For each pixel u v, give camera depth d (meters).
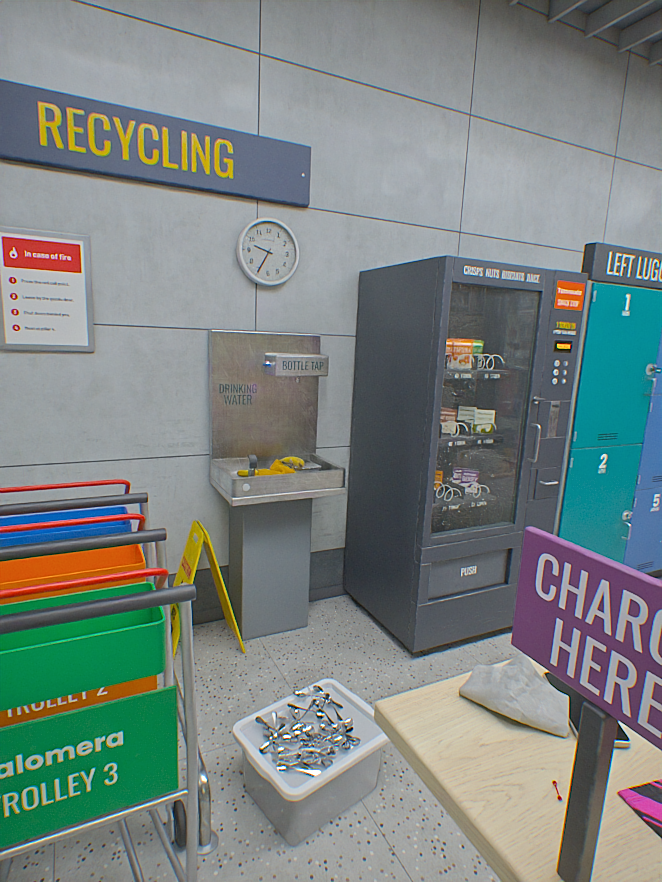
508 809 0.606
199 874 1.454
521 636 0.568
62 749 1.029
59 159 2.023
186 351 2.413
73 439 2.277
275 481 2.298
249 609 2.549
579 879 0.512
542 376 2.445
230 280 2.437
